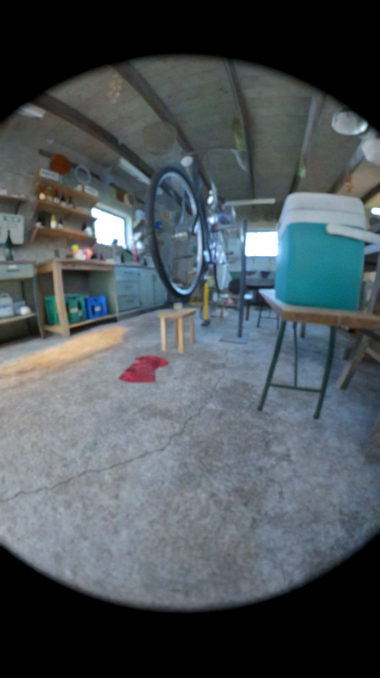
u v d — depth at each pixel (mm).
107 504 315
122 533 251
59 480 351
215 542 238
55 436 503
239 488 362
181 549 226
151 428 585
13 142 926
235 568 177
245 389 811
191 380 909
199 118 1382
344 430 479
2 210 1192
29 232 1565
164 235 4486
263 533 241
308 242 365
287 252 415
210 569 181
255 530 252
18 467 348
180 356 1223
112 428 574
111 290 2346
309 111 921
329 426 516
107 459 447
